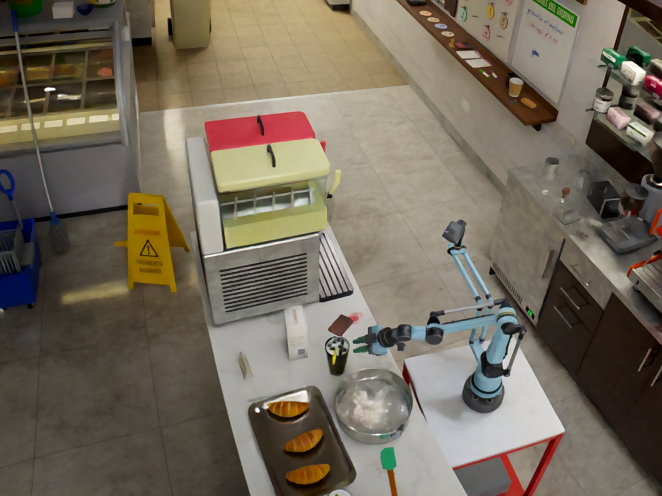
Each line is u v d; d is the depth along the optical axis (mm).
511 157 4440
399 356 3076
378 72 6087
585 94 3631
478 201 4478
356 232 3897
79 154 3148
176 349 2756
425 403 1996
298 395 1826
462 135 5092
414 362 2150
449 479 1677
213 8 6763
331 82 5698
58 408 2254
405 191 4409
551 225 3078
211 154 1838
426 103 5665
